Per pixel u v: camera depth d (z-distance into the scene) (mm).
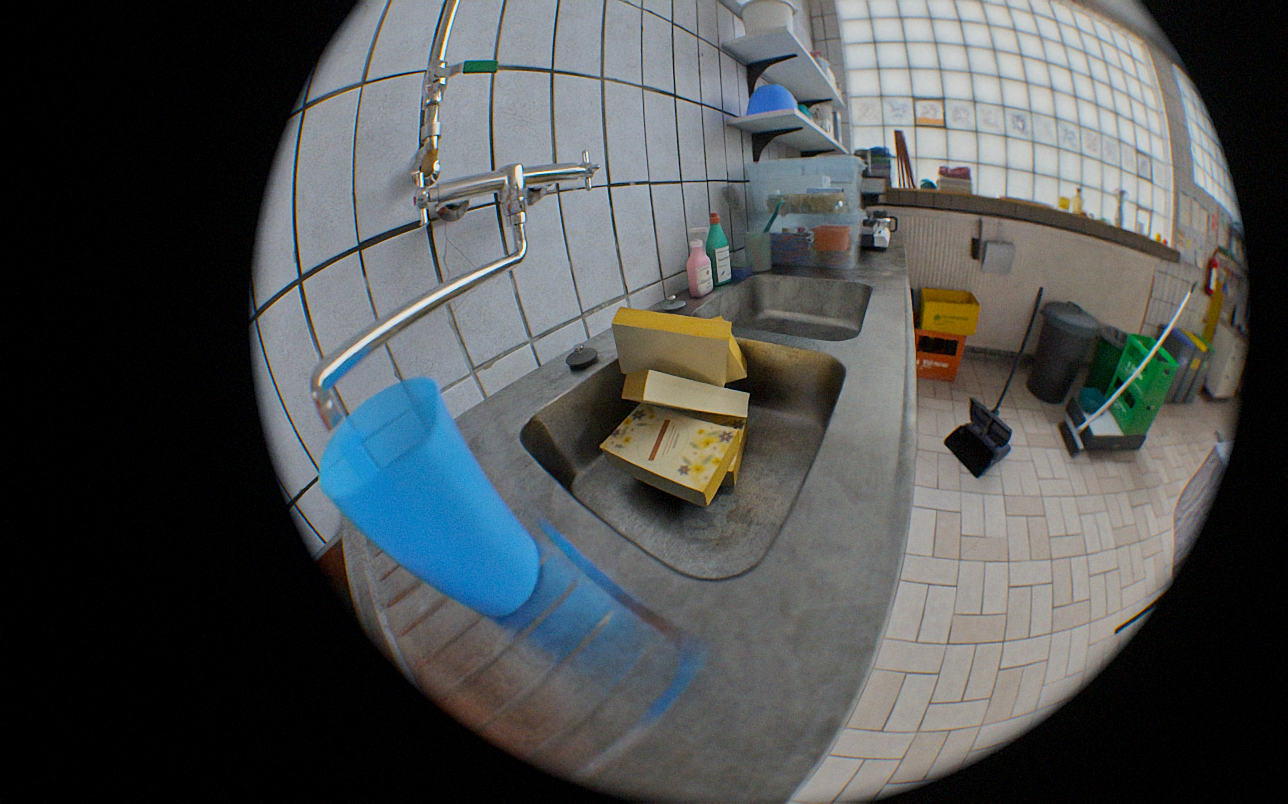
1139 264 911
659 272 740
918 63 1525
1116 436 734
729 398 453
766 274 934
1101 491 620
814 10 1555
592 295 565
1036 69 1028
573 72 400
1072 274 1339
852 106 1916
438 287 183
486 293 363
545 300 468
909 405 326
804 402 515
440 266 283
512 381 415
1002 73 1220
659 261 737
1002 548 693
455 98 224
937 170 1823
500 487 226
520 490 224
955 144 1675
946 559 759
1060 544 546
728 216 998
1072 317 1166
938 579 690
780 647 113
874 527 195
